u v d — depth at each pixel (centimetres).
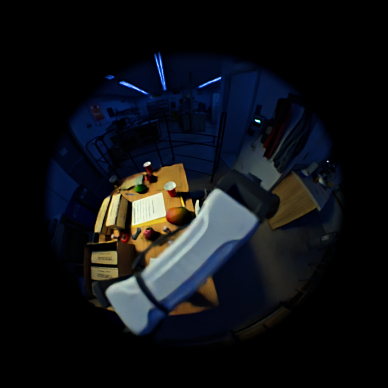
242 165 155.5
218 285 86.1
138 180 74.0
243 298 71.0
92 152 152.2
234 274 92.5
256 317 48.2
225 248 6.7
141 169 216.8
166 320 55.9
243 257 104.1
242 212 8.1
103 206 50.4
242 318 52.3
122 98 231.1
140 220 56.3
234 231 7.2
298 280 61.9
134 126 229.9
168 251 6.9
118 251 31.3
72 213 78.7
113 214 45.4
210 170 202.1
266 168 102.5
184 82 259.1
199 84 305.0
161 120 574.1
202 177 189.5
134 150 298.2
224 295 77.3
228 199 8.9
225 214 8.1
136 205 63.0
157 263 6.3
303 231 108.4
